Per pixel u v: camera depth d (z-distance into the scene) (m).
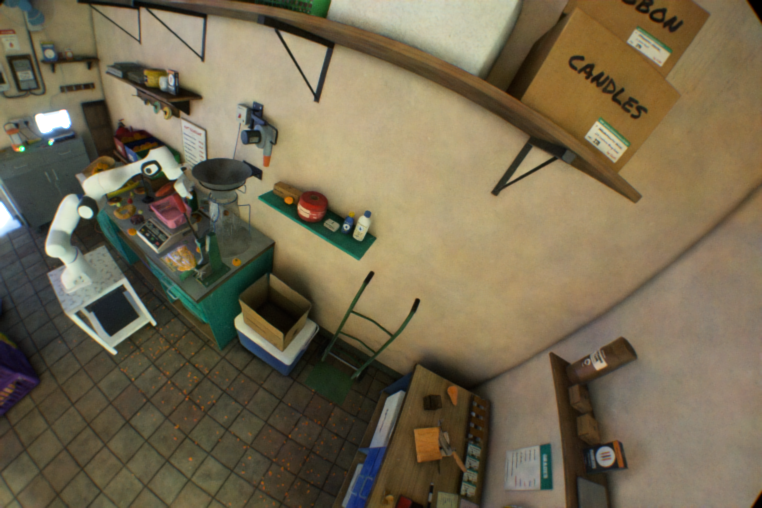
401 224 1.164
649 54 0.271
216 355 1.605
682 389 0.454
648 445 0.460
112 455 0.851
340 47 0.794
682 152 0.501
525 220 0.907
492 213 0.953
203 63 1.033
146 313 1.377
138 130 1.542
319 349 1.841
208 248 1.066
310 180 1.226
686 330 0.527
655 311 0.682
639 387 0.602
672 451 0.384
